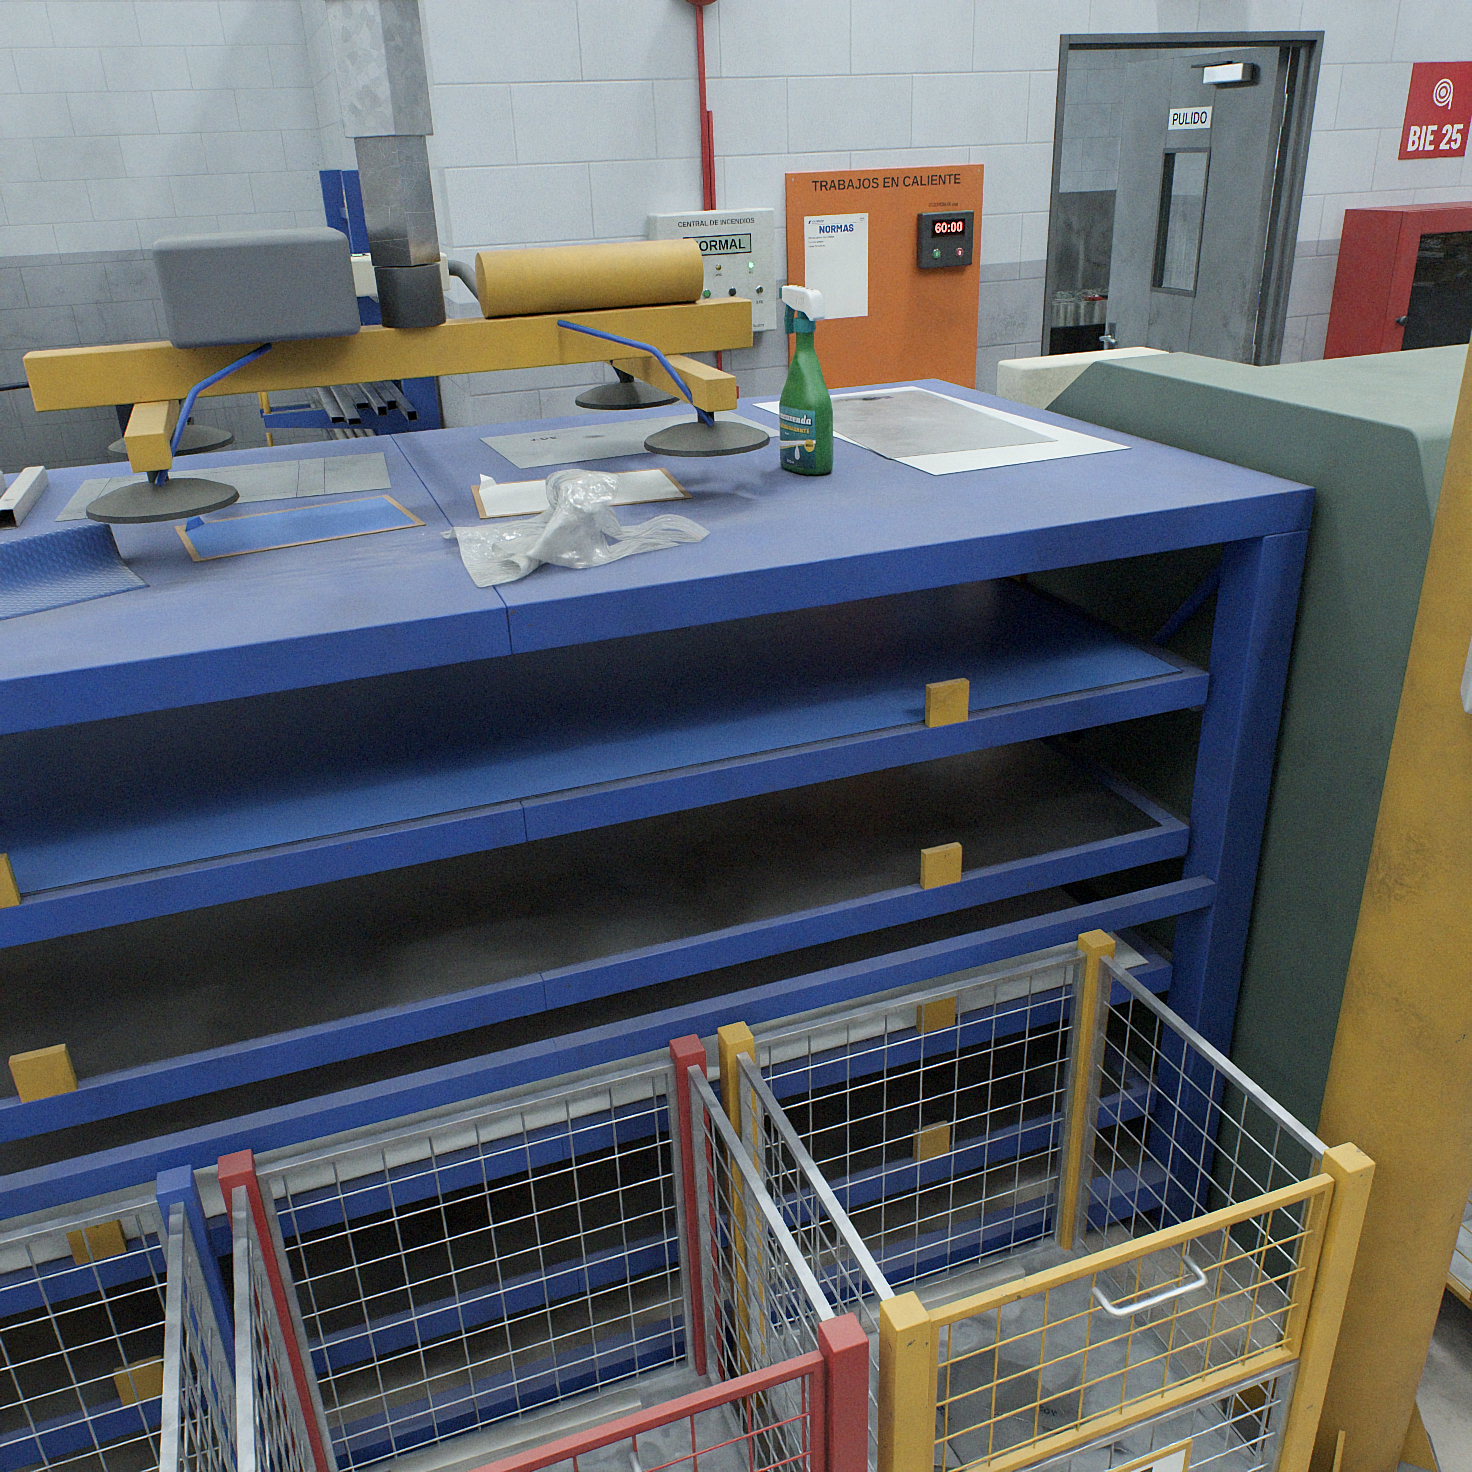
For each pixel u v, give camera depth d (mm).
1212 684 1952
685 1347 1964
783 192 3795
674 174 3669
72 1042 1625
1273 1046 2119
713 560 1580
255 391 1755
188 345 1654
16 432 6941
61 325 6826
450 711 1883
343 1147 1612
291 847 1536
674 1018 1761
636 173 3632
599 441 2254
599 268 1840
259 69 6701
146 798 1658
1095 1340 2000
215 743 1810
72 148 6550
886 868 1941
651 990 2116
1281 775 1989
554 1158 1837
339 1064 1972
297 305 1678
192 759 1763
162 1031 1639
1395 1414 1793
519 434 2338
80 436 7055
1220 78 4524
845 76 3731
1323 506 1815
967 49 3824
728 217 3678
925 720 1788
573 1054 1718
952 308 4107
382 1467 1837
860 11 3677
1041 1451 1504
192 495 1570
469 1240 1985
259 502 1943
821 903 1858
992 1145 2150
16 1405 1748
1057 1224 2149
